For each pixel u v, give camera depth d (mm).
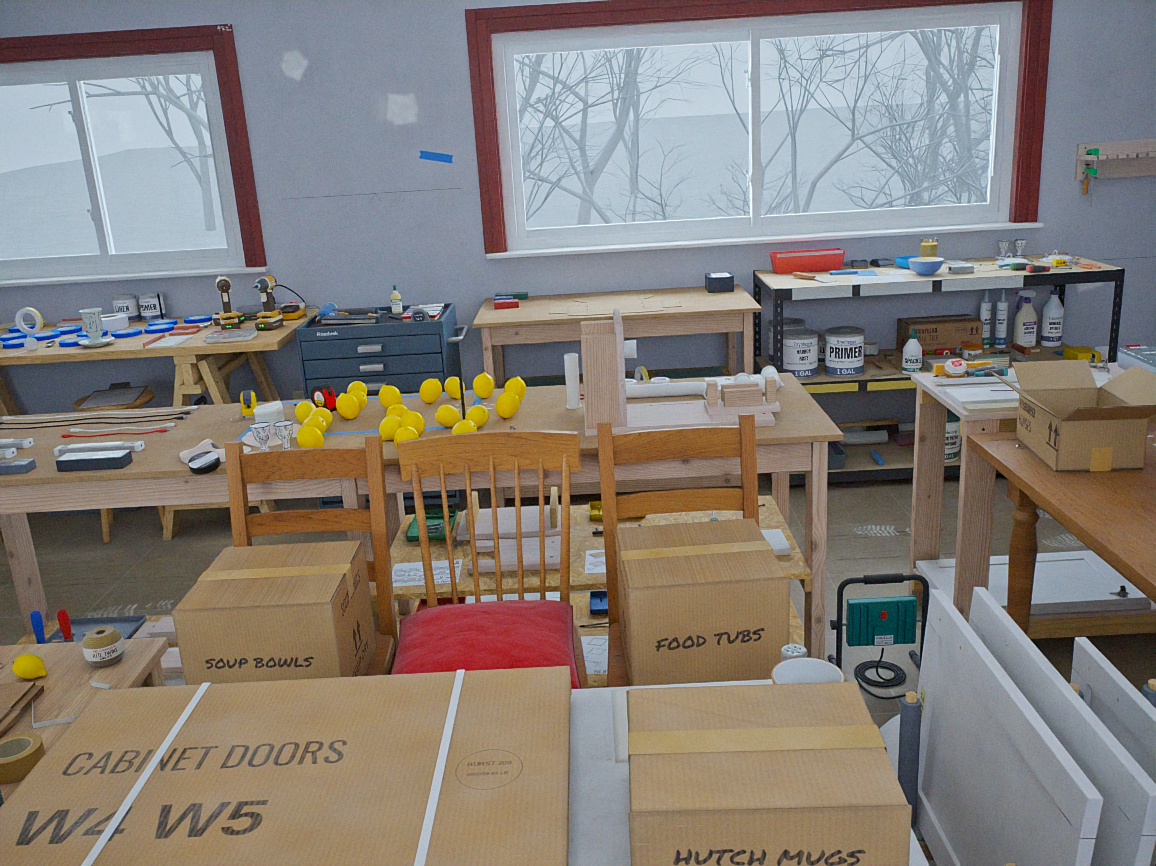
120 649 2509
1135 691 1596
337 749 1453
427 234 4782
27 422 3106
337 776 1393
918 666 3074
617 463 2475
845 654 3194
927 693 1759
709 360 4958
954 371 3164
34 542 4514
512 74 4671
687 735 1300
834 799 1165
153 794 1376
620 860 1295
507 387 2968
